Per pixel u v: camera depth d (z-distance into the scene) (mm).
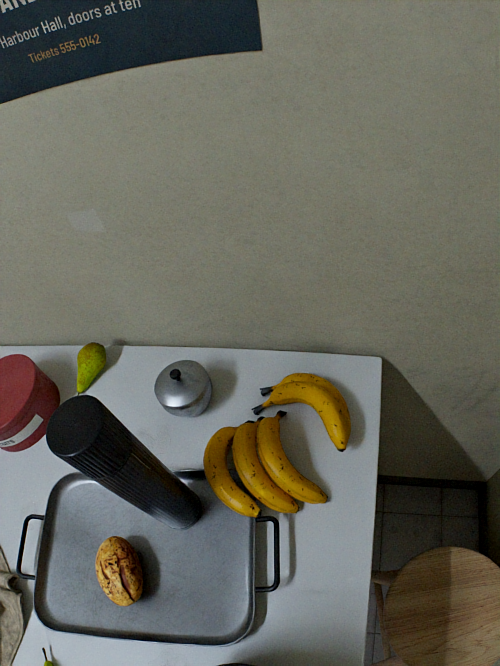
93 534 567
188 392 602
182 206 462
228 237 508
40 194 432
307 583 538
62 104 323
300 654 494
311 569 547
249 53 290
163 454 631
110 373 709
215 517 580
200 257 544
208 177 423
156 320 682
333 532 570
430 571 812
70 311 666
